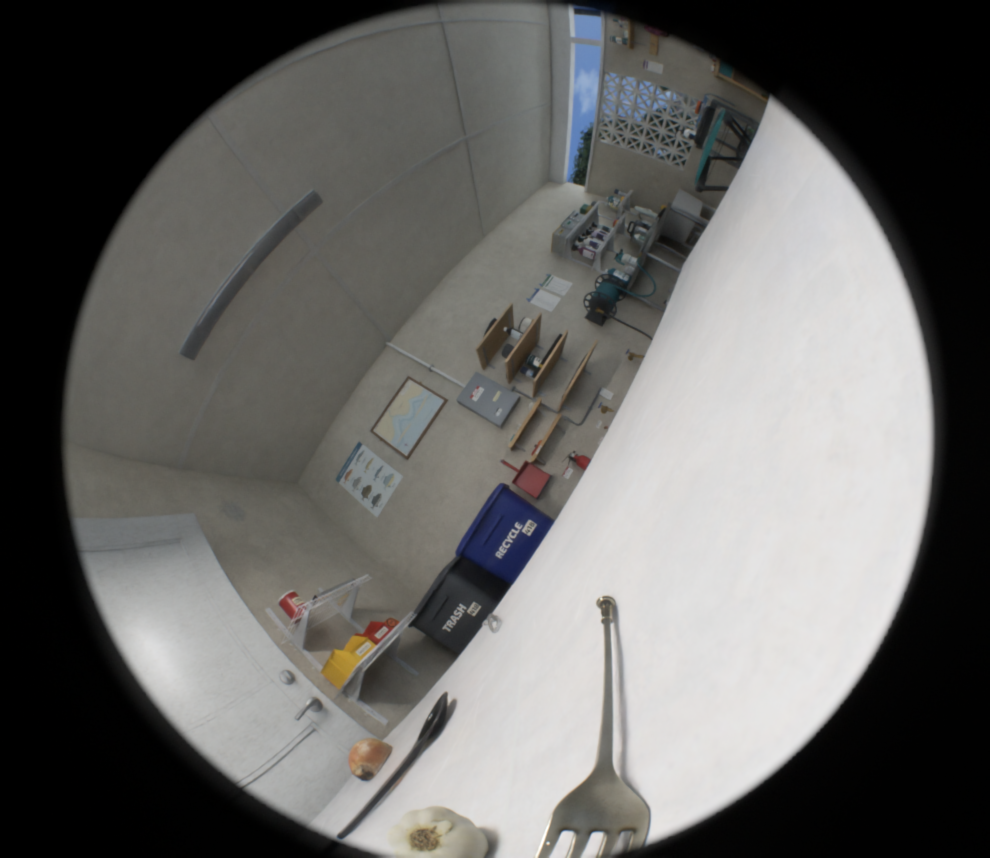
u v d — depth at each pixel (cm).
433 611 127.2
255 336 124.4
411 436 218.1
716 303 20.7
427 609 127.6
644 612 10.0
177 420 94.4
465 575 138.4
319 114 63.1
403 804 8.9
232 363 117.8
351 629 113.5
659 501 15.4
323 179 98.8
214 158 37.7
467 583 131.9
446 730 18.6
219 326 99.0
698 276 32.6
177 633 33.8
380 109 85.8
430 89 92.7
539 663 15.5
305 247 120.6
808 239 6.7
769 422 8.4
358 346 212.5
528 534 131.6
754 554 6.2
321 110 61.7
